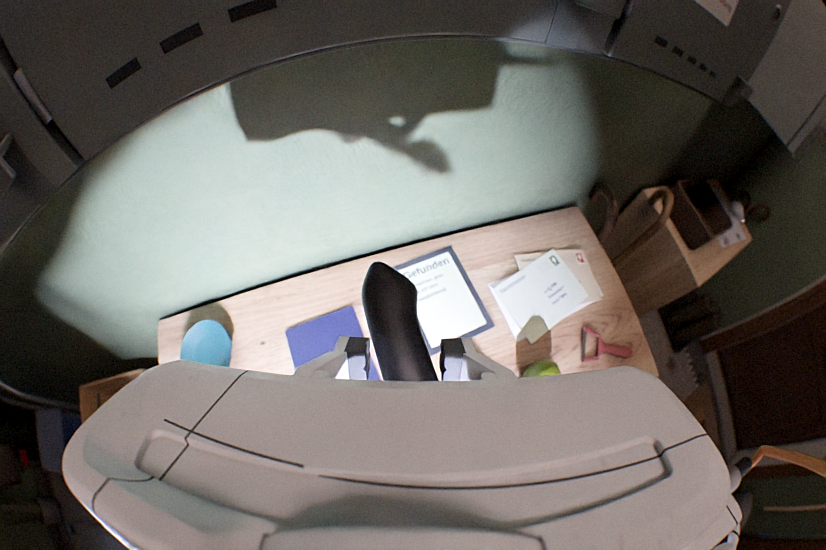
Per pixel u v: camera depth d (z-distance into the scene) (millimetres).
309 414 71
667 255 553
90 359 471
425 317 455
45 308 239
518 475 54
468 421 70
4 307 152
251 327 442
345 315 451
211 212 293
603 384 80
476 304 464
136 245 273
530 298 464
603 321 454
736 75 98
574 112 312
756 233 693
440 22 88
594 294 471
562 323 453
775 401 610
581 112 314
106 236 231
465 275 484
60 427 359
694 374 1115
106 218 211
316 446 60
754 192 645
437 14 84
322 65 192
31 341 266
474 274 487
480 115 294
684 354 1169
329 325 444
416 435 66
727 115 324
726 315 975
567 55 224
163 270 341
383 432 67
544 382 84
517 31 96
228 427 61
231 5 55
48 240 167
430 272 486
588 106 304
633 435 56
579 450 56
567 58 228
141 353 560
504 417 71
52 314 262
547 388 81
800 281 433
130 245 267
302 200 339
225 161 242
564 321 454
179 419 59
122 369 610
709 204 517
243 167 259
